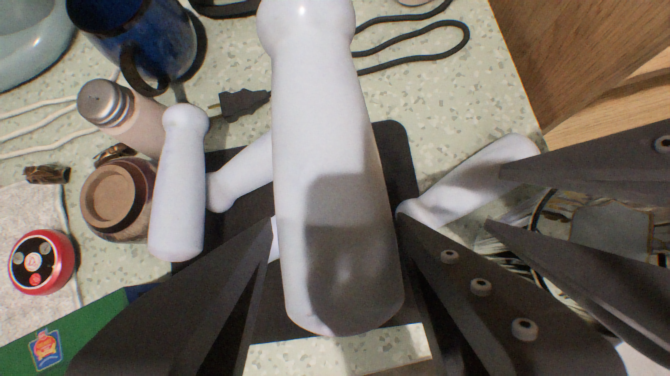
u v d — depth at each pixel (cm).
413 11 39.8
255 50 41.2
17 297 38.8
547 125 47.2
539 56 44.7
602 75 35.5
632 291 8.7
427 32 39.1
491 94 37.1
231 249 11.0
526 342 6.8
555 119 45.1
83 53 43.9
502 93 37.0
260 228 12.5
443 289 9.5
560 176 11.2
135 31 31.7
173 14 34.3
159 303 8.4
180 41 36.0
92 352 6.9
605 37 33.8
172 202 30.3
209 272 9.7
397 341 34.0
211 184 34.3
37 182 40.5
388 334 34.2
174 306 8.3
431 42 38.9
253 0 39.4
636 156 9.5
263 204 37.5
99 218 32.4
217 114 39.0
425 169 36.5
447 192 31.8
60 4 42.3
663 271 8.4
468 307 8.1
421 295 11.5
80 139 41.8
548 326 7.1
